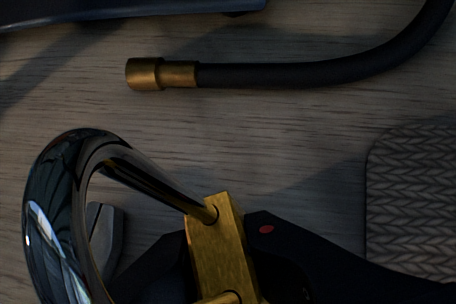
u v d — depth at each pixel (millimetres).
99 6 191
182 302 99
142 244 150
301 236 94
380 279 70
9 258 161
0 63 218
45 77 201
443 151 136
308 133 153
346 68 148
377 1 172
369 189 137
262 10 185
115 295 88
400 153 139
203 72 161
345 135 149
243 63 161
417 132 141
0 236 167
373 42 164
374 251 128
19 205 171
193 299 104
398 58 146
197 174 157
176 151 164
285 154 152
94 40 203
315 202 141
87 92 189
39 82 201
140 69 165
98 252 139
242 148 157
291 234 97
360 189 140
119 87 186
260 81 156
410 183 134
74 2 198
